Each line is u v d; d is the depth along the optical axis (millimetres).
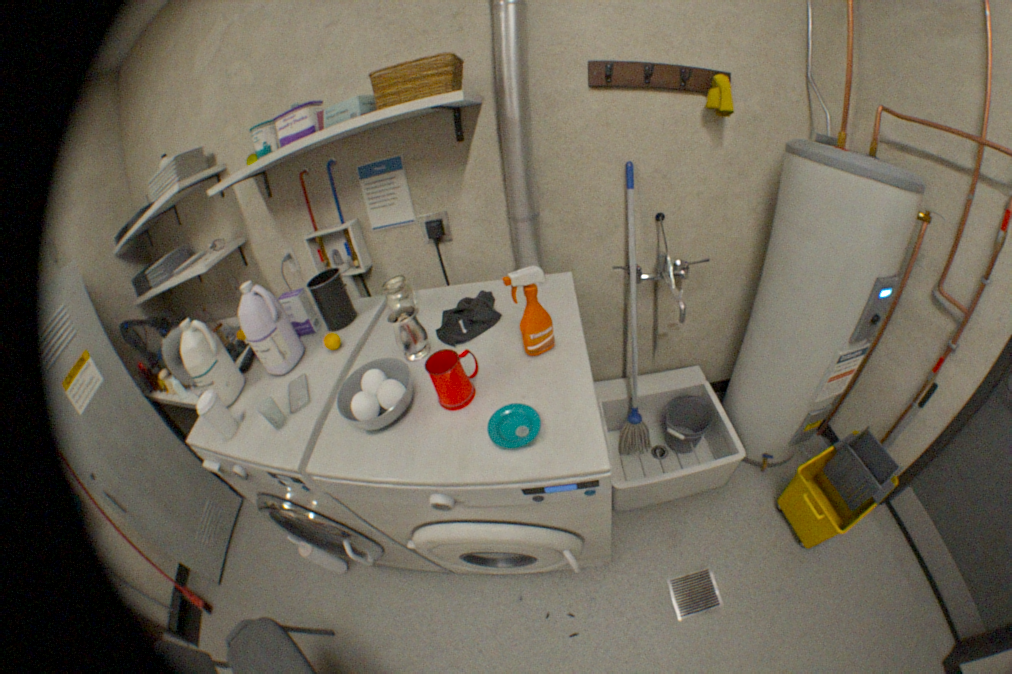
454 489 498
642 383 1594
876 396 1147
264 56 477
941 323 792
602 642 779
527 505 577
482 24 711
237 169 661
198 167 490
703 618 836
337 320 837
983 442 579
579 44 810
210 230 717
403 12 612
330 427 541
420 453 527
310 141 567
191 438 351
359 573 854
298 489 473
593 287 1325
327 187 861
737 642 717
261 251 882
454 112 853
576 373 726
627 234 1221
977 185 543
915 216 679
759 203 1237
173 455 448
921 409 873
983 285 564
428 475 489
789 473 1368
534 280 688
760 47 864
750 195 1210
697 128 1029
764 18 794
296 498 509
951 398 723
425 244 1079
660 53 860
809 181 812
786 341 1068
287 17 434
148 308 536
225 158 607
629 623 848
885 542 892
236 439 426
